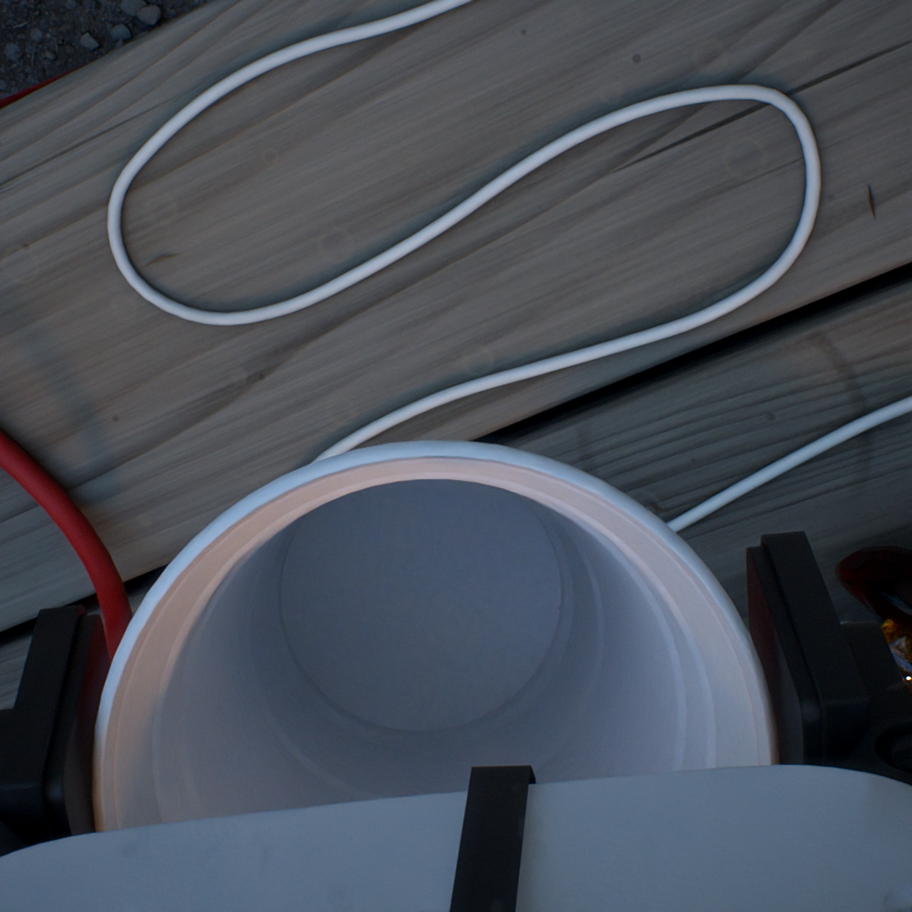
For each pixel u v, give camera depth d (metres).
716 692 0.254
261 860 0.189
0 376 0.596
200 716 0.279
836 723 0.225
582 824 0.189
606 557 0.285
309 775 0.319
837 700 0.224
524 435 0.568
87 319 0.584
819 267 0.530
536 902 0.180
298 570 0.348
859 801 0.190
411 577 0.349
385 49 0.539
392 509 0.347
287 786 0.309
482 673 0.351
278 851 0.190
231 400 0.581
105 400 0.591
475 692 0.351
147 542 0.602
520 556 0.348
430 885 0.184
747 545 0.559
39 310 0.587
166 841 0.194
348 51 0.542
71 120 0.566
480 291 0.554
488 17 0.530
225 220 0.565
